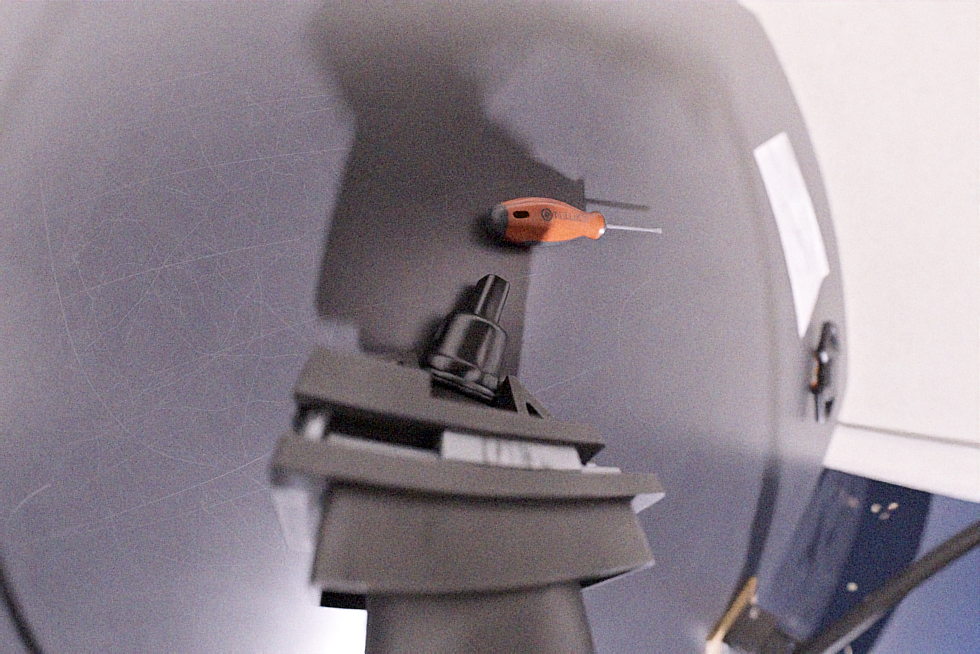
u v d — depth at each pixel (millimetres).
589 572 54
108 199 86
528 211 145
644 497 76
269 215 120
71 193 77
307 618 121
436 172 151
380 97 138
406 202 145
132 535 88
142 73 86
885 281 581
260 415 119
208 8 95
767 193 345
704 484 264
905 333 561
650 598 239
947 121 275
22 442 65
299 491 52
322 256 130
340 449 53
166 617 89
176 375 103
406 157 145
